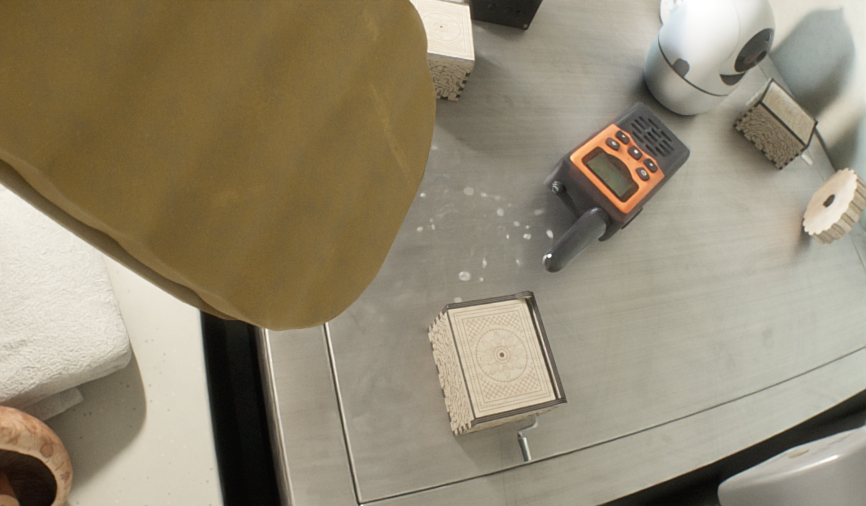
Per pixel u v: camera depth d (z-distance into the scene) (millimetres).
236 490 694
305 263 129
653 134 410
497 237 381
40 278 344
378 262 157
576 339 362
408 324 338
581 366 354
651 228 421
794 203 486
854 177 424
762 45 401
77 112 76
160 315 398
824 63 552
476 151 409
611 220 364
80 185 78
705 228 437
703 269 417
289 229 123
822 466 115
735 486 137
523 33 484
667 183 447
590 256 394
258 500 1146
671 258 413
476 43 462
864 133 517
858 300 457
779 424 373
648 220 424
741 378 382
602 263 394
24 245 349
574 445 330
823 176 522
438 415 318
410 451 305
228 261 109
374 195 149
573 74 476
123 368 374
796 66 591
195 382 384
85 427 349
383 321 335
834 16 524
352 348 323
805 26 567
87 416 353
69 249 369
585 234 350
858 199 413
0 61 62
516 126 431
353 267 147
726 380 378
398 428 309
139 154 86
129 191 86
